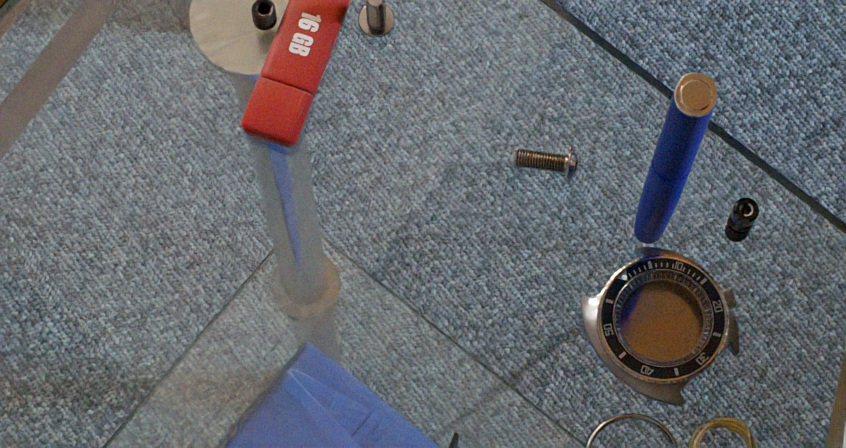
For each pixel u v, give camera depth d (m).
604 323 0.720
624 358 0.717
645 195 0.691
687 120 0.610
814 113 1.426
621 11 1.443
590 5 1.444
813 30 1.440
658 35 1.439
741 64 1.434
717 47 1.437
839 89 1.430
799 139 1.421
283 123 0.741
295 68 0.746
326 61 0.749
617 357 0.717
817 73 1.433
